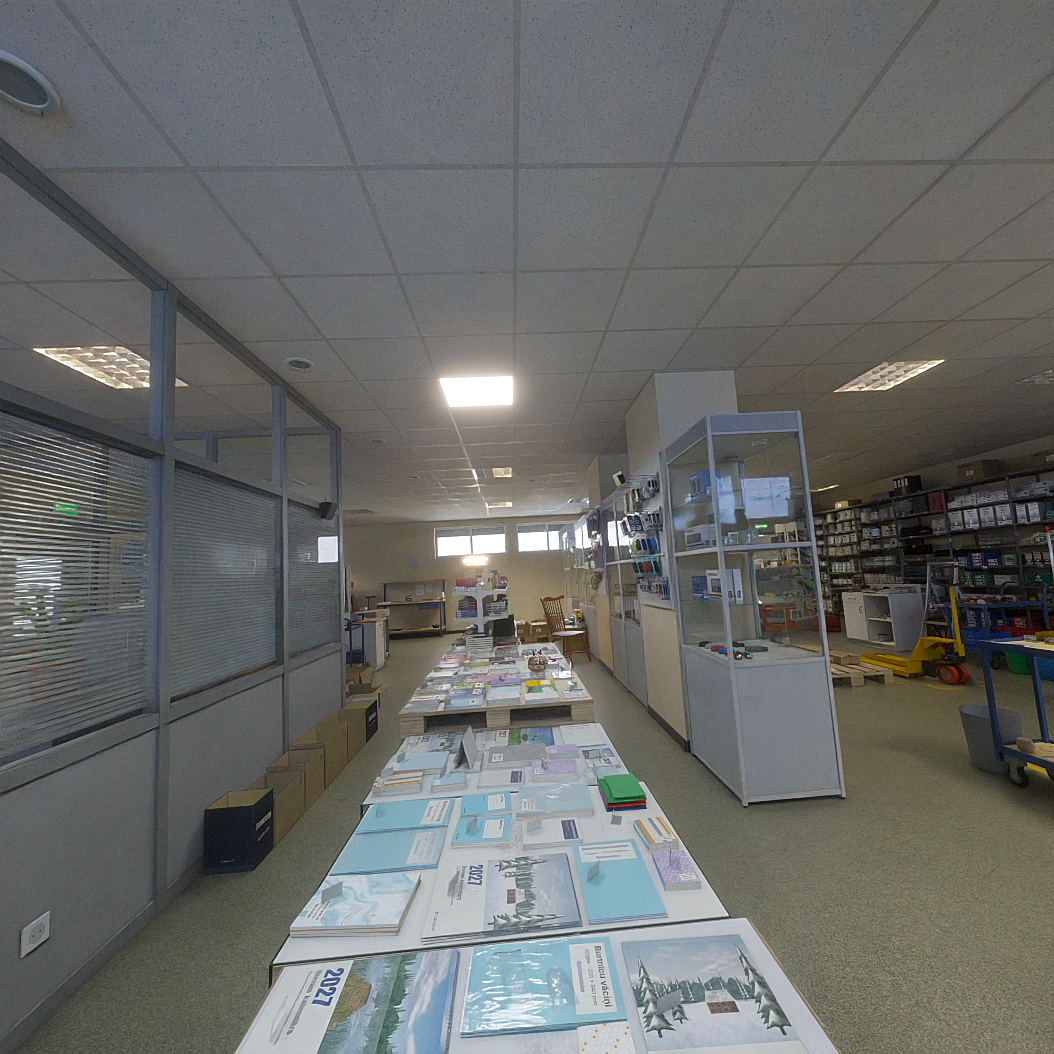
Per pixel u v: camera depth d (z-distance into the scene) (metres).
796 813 2.448
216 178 1.703
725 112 1.568
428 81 1.417
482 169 1.732
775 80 1.474
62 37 1.252
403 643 10.250
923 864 1.990
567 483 7.907
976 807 2.403
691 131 1.630
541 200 1.892
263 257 2.122
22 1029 1.423
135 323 2.570
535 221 2.003
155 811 1.990
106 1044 1.402
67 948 1.584
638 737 3.688
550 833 1.607
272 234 1.987
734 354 3.393
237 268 2.182
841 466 7.852
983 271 2.559
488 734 2.581
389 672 7.002
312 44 1.299
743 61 1.412
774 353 3.416
